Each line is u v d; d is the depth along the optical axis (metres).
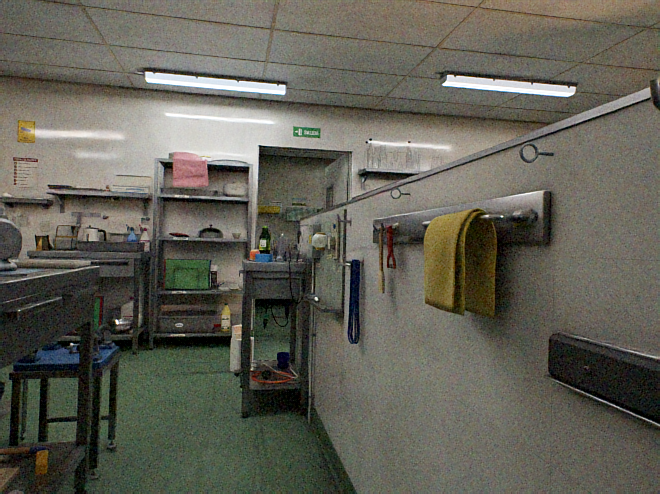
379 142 5.313
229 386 3.382
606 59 3.815
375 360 1.590
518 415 0.801
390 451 1.422
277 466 2.188
